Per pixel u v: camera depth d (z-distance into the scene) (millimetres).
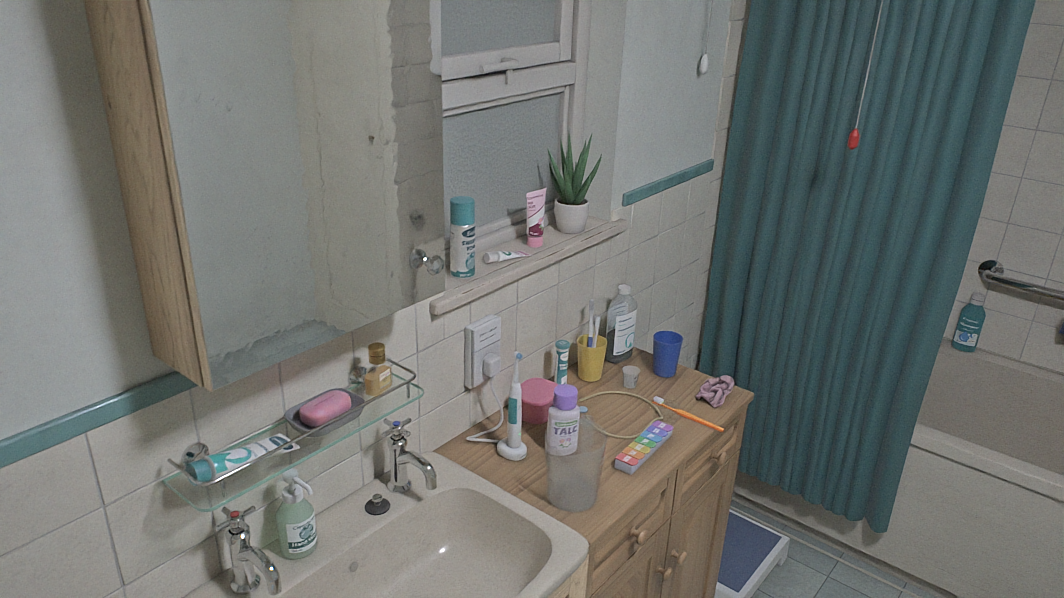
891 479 2336
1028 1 1774
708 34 2066
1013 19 1795
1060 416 2624
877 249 2162
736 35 2236
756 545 2502
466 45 1623
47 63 926
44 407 1041
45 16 911
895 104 2002
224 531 1327
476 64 1630
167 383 1156
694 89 2155
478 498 1564
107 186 1021
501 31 1691
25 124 927
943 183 1993
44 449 1044
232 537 1261
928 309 2113
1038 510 2166
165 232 990
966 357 2762
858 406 2319
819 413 2408
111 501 1148
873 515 2410
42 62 922
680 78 2078
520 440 1682
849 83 2057
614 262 2077
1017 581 2264
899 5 1936
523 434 1768
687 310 2530
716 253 2507
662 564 1838
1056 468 2668
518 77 1724
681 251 2369
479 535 1575
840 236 2201
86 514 1126
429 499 1543
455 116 1653
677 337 2017
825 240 2250
